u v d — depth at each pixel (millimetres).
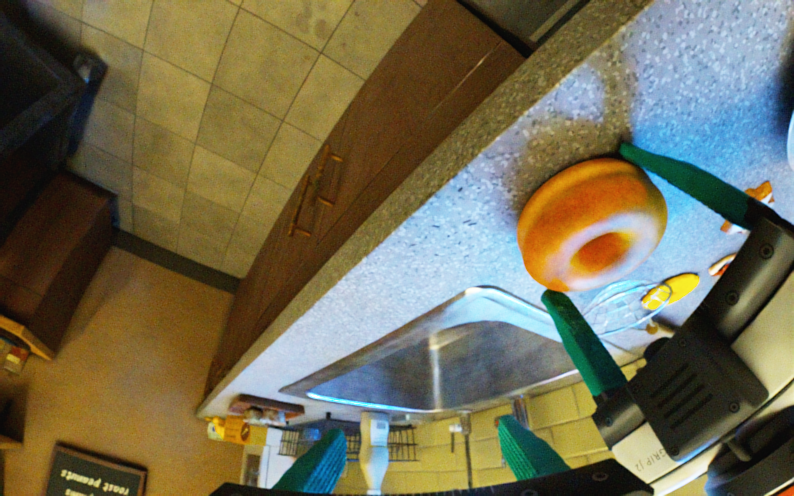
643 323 342
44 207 889
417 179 194
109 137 993
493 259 218
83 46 681
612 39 99
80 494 699
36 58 518
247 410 676
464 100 271
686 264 234
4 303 639
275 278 713
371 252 210
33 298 736
